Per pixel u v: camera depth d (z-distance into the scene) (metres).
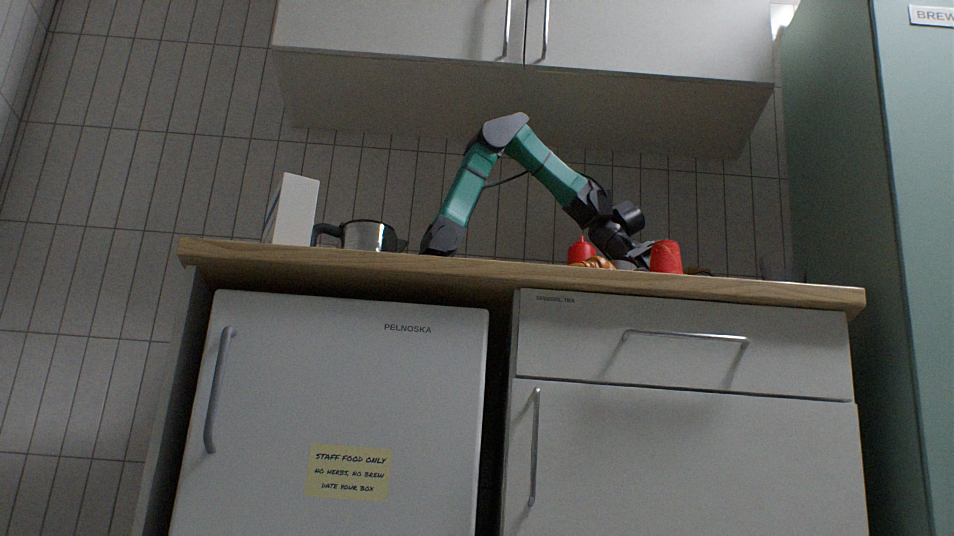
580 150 2.453
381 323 1.683
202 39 2.549
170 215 2.342
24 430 2.122
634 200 2.401
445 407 1.627
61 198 2.350
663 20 2.225
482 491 2.103
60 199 2.349
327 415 1.615
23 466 2.092
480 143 2.033
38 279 2.264
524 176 2.418
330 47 2.163
